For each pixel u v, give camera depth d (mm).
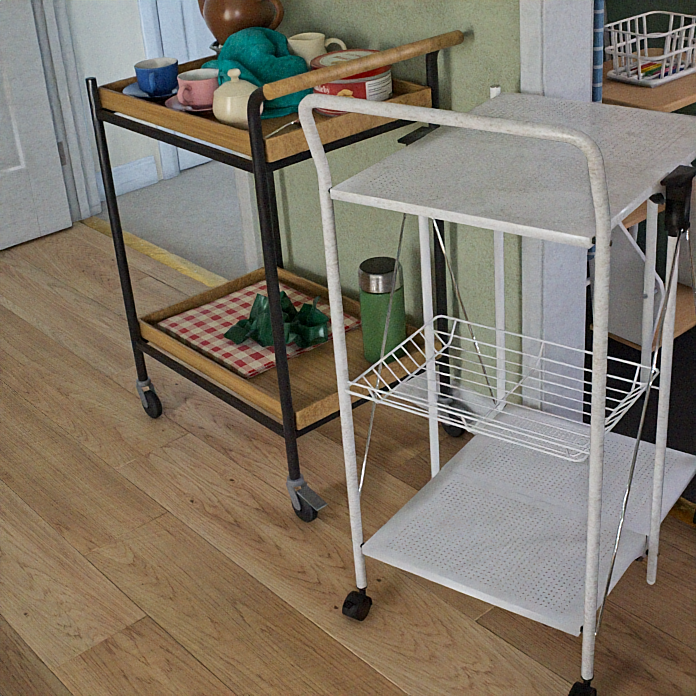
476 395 2317
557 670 1746
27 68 3293
